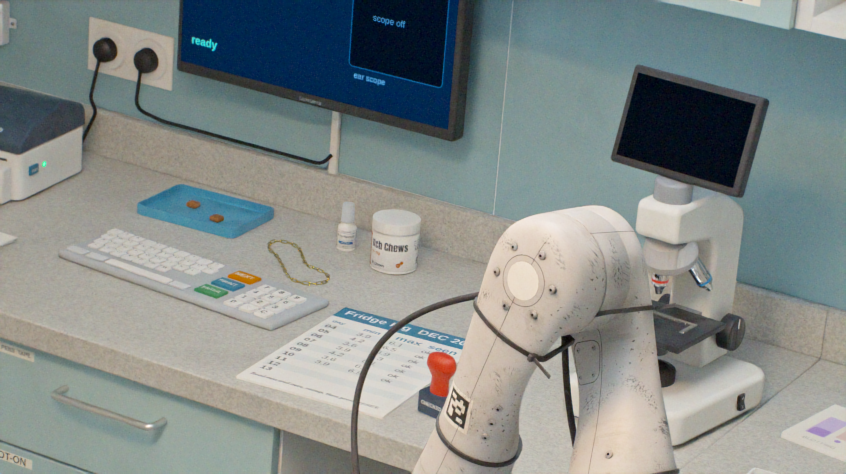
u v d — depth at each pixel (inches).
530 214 142.24
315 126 147.76
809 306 134.45
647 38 135.41
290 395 124.55
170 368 126.60
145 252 139.56
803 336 135.11
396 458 121.24
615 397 74.32
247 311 132.74
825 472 121.66
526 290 72.60
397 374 127.72
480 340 74.20
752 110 119.25
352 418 79.56
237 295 134.87
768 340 136.22
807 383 131.72
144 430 129.70
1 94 148.80
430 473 76.66
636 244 74.21
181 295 134.56
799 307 134.73
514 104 140.68
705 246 125.03
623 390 74.30
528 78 139.75
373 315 134.77
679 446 122.97
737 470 120.99
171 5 150.38
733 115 119.74
